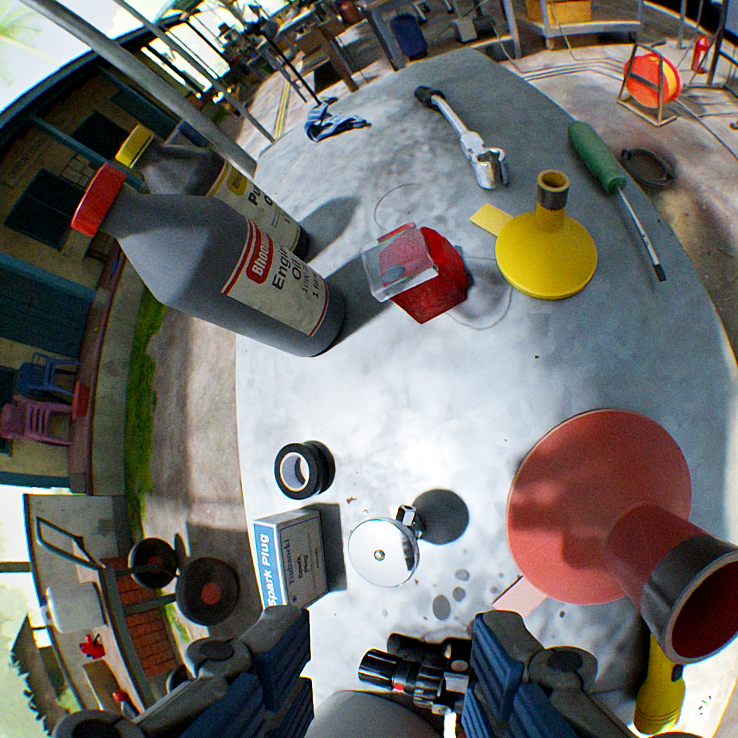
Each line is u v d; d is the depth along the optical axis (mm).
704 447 121
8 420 1730
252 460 301
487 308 224
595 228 193
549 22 868
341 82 2016
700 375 132
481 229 242
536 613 148
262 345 333
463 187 261
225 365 1548
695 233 616
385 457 234
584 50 946
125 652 490
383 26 991
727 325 527
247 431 314
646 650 91
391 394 245
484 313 222
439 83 326
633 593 58
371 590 208
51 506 1284
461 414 215
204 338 1735
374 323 269
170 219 128
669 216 678
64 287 1879
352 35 2611
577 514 120
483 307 226
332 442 260
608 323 177
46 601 374
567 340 190
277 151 475
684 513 96
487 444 201
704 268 592
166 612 1448
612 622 117
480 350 220
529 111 245
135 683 429
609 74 849
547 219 158
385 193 306
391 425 238
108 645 543
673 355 147
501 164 213
